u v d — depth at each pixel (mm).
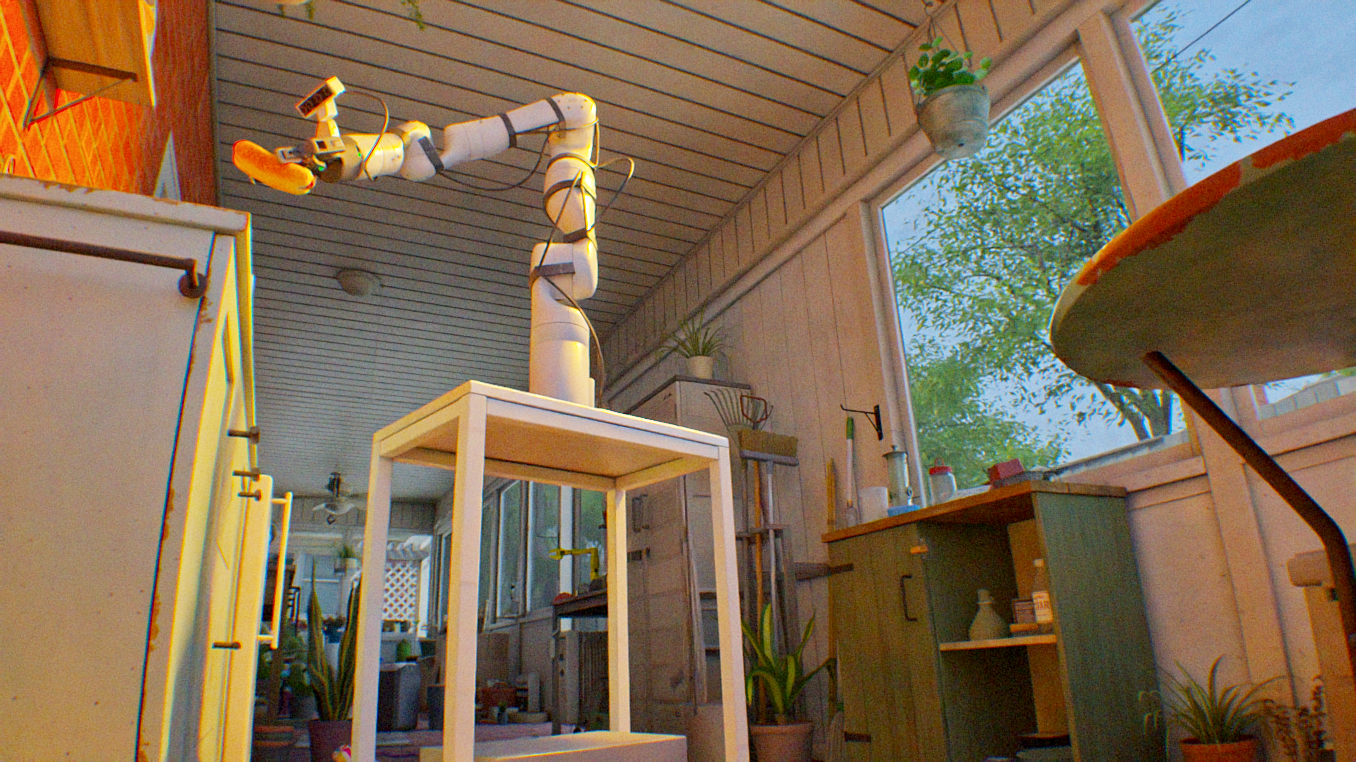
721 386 3826
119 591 616
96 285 683
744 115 3438
